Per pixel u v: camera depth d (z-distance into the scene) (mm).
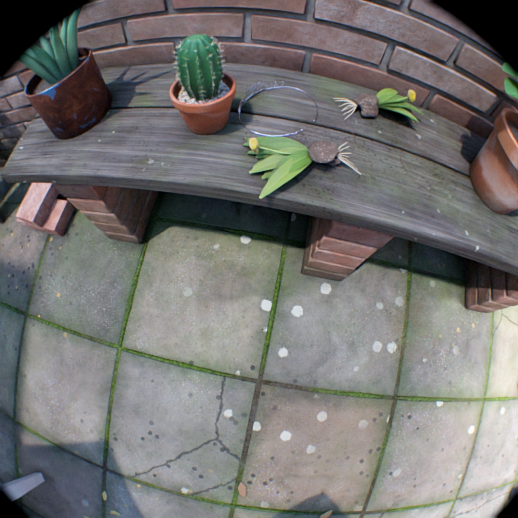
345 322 800
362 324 801
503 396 752
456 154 412
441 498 663
